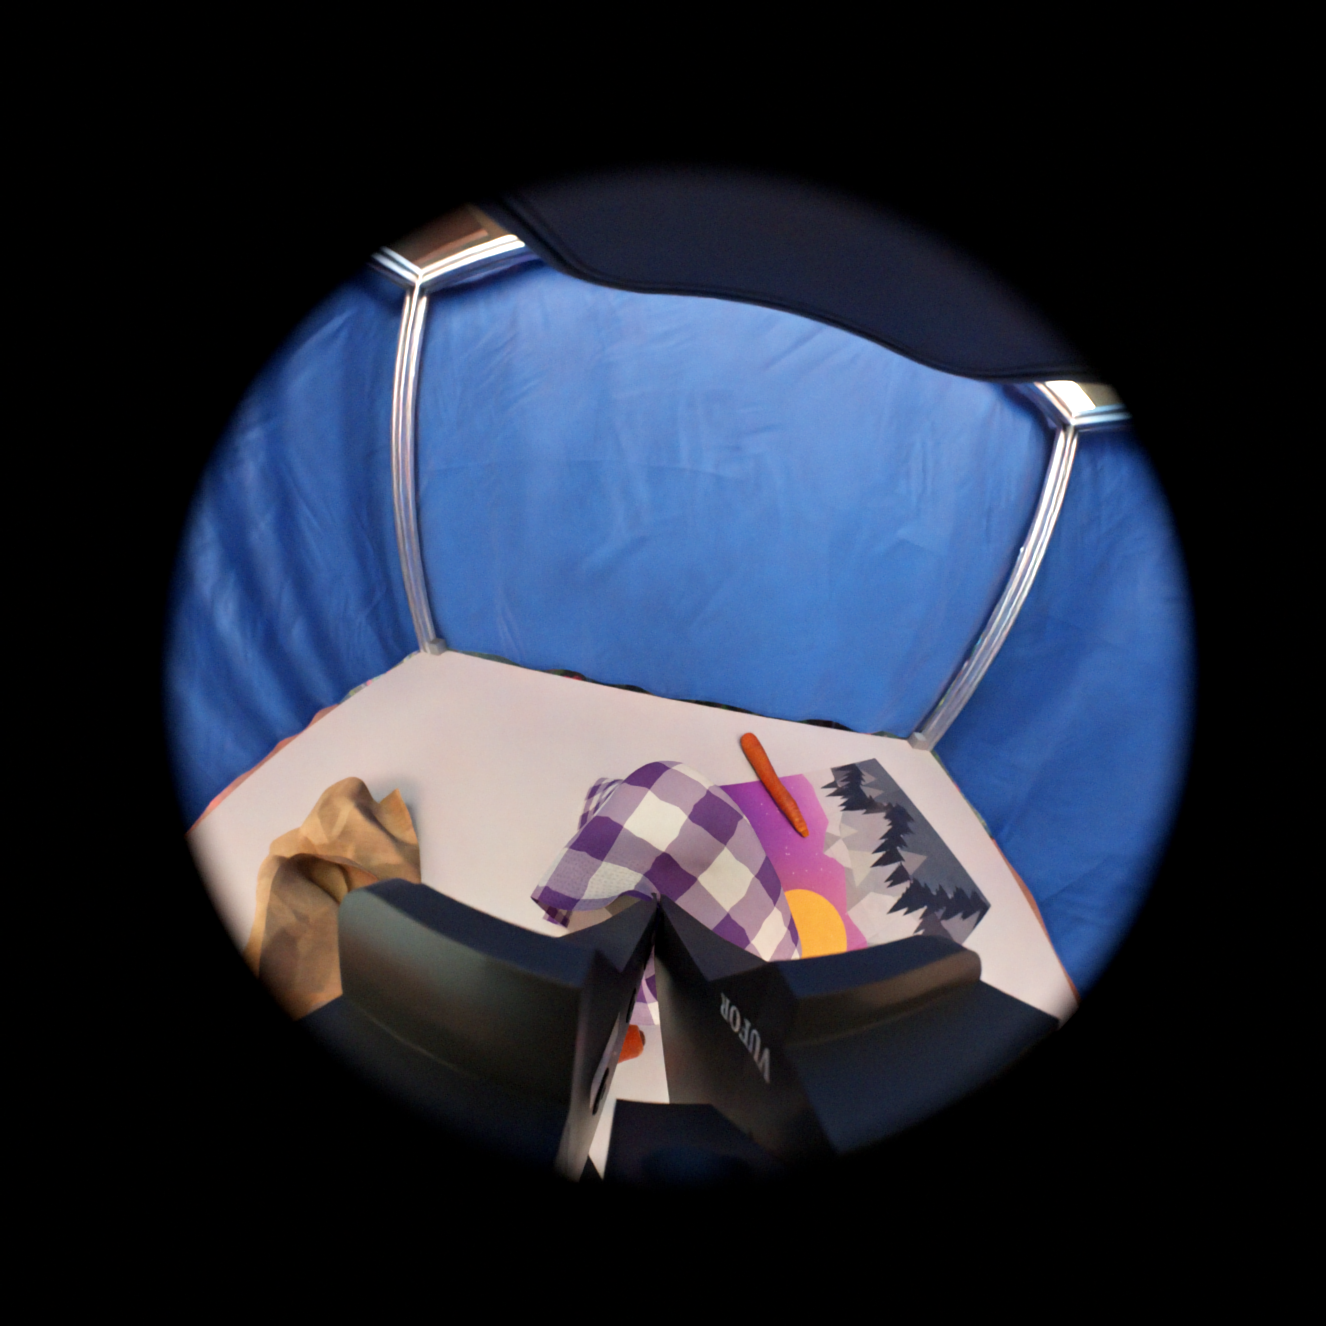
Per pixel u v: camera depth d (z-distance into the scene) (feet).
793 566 1.129
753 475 0.967
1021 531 0.813
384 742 0.819
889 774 1.233
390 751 0.798
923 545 0.991
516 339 0.637
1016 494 0.709
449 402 0.789
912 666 1.306
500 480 1.007
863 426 0.761
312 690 0.739
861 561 1.072
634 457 0.960
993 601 1.055
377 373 0.501
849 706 1.525
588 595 1.306
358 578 0.885
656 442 0.931
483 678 1.355
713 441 0.886
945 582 1.029
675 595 1.235
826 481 0.913
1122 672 0.364
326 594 0.741
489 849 0.651
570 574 1.287
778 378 0.732
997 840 0.812
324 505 0.587
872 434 0.774
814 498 0.962
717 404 0.803
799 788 1.099
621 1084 0.233
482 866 0.600
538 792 0.875
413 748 0.853
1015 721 0.893
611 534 1.129
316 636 0.722
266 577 0.428
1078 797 0.475
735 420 0.843
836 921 0.609
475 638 1.523
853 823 0.952
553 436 0.926
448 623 1.447
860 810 1.014
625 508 1.075
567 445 0.960
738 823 0.315
